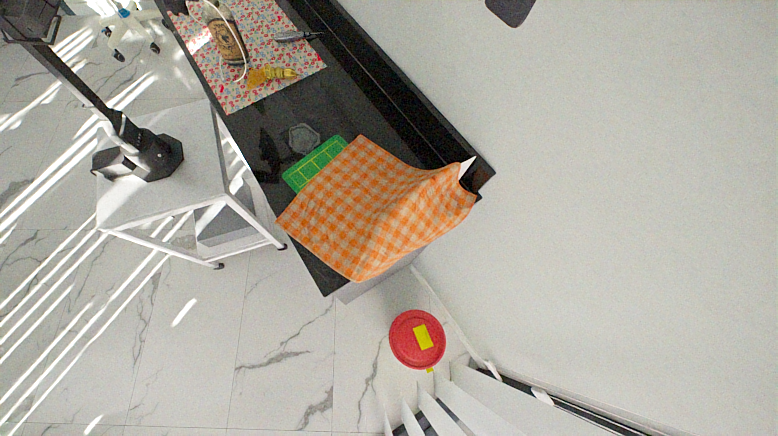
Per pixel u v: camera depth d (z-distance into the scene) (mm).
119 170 814
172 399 1296
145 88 1933
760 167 246
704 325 354
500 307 815
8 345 1403
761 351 316
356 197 615
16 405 1312
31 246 1575
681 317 374
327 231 592
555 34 329
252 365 1331
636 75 285
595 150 358
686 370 408
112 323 1419
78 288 1486
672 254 343
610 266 427
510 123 450
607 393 593
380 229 536
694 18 234
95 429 1268
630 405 551
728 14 219
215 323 1401
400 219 538
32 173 1737
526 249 578
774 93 219
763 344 311
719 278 314
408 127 675
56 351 1385
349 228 592
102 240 1571
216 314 1415
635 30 269
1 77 2020
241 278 1471
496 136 490
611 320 481
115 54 1961
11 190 1702
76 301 1463
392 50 622
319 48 773
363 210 603
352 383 1290
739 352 335
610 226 394
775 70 214
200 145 866
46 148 1796
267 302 1425
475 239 737
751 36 215
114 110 687
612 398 588
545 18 330
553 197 452
